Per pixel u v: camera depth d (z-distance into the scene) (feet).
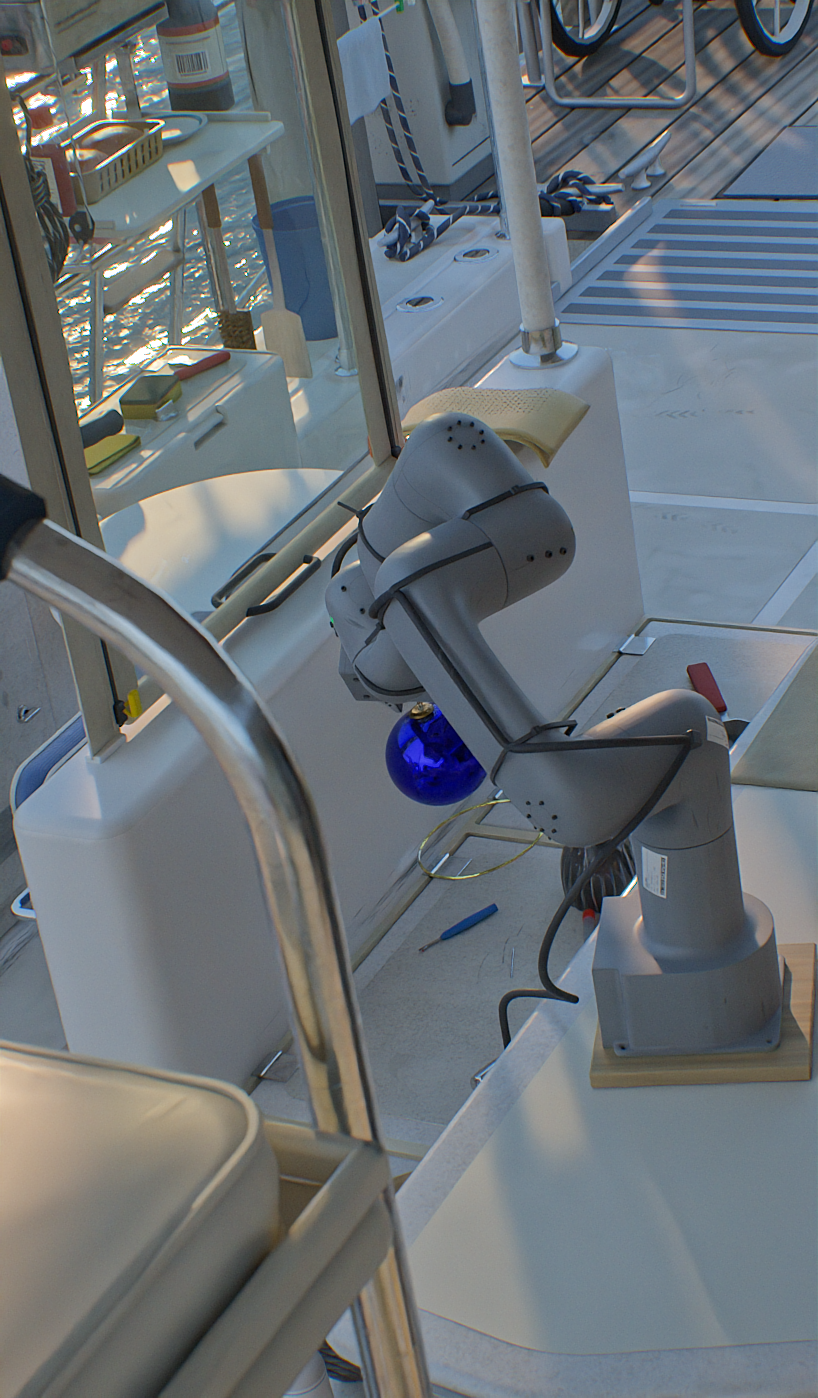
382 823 10.120
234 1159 3.148
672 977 7.551
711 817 7.432
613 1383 6.680
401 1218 7.315
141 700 9.200
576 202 20.030
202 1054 9.225
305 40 9.756
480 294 18.325
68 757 9.216
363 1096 3.432
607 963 7.630
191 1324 3.094
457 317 18.087
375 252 19.054
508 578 7.463
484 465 7.565
